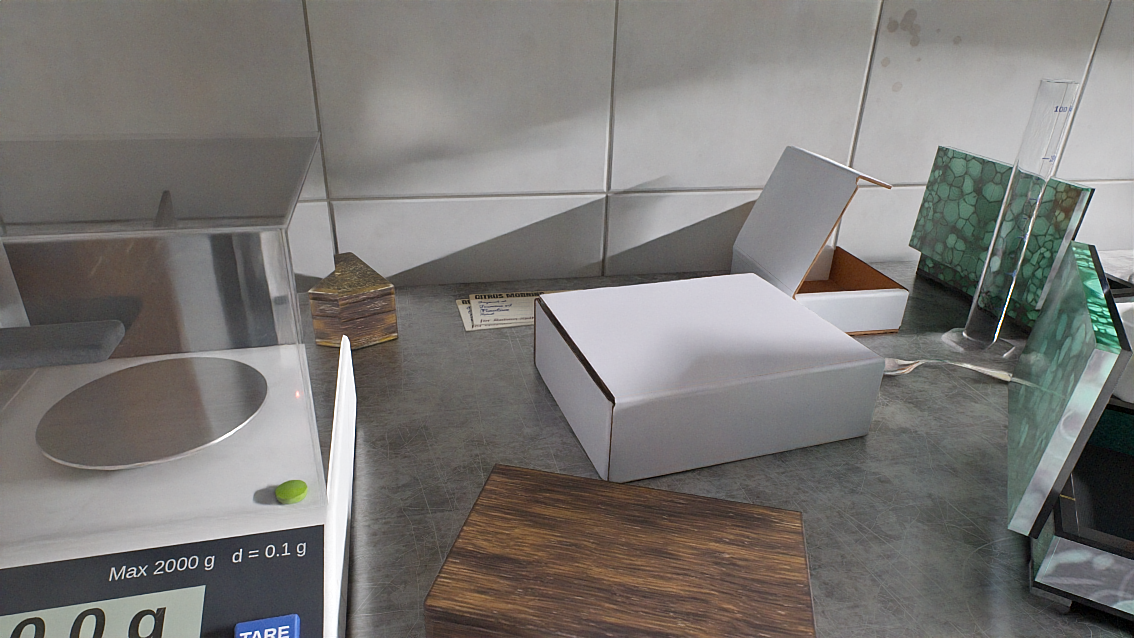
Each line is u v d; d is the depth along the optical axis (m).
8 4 0.604
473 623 0.313
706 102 0.773
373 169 0.728
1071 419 0.363
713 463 0.505
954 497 0.483
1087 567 0.386
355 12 0.663
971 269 0.763
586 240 0.812
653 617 0.314
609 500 0.385
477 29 0.692
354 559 0.413
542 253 0.808
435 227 0.768
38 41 0.620
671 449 0.485
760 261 0.743
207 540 0.332
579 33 0.714
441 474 0.487
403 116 0.712
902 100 0.822
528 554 0.346
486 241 0.787
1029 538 0.449
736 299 0.609
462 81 0.709
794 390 0.500
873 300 0.697
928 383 0.626
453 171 0.746
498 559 0.342
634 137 0.772
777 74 0.776
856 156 0.841
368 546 0.423
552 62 0.720
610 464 0.473
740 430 0.500
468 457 0.506
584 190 0.786
